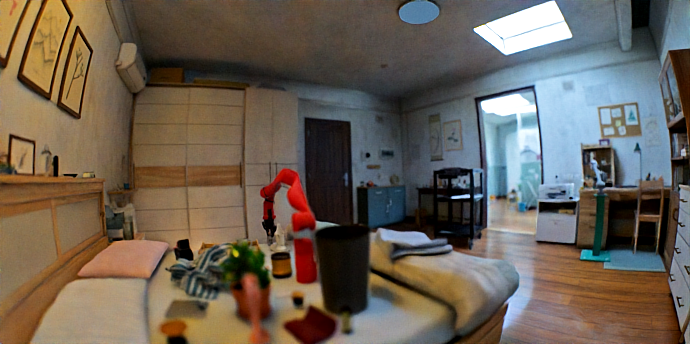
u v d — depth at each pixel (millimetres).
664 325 506
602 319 957
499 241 3283
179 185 2909
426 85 4849
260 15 2360
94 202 1145
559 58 2853
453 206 4725
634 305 887
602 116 2395
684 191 687
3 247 231
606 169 2381
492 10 2197
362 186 5217
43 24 449
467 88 4374
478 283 782
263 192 1682
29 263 364
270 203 1730
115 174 2000
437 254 1121
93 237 1061
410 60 3707
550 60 2988
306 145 4562
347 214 4998
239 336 662
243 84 3506
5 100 317
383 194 5057
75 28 791
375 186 5114
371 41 3124
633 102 1942
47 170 638
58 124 829
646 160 1839
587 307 1164
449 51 3324
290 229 2013
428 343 751
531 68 3287
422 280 925
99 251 1088
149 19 1923
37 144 618
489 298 736
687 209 615
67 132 954
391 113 5736
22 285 285
